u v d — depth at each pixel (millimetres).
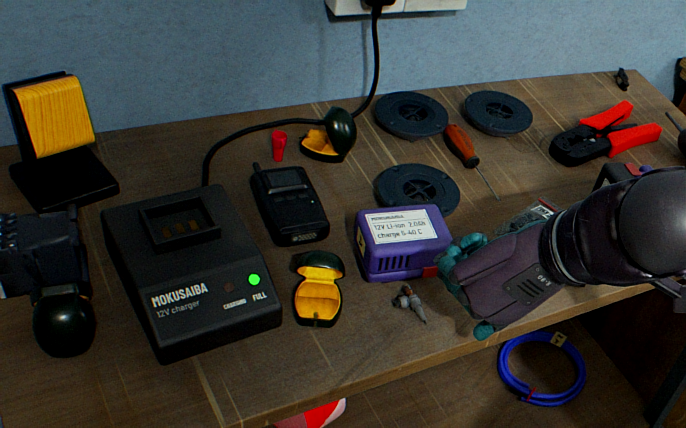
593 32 1158
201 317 587
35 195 617
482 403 1299
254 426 592
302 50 841
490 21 1006
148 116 761
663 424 1739
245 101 836
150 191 695
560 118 1072
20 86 574
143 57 711
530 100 1077
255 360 619
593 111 1120
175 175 722
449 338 724
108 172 671
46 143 595
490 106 995
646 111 1180
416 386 1268
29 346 536
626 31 1206
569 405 1371
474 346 743
